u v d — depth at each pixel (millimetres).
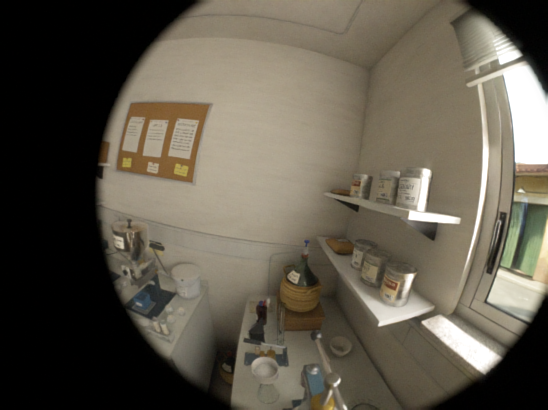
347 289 1190
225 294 1117
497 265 352
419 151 721
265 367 419
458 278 437
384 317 430
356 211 1238
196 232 1008
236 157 1098
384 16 716
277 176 1196
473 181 450
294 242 1264
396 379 493
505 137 366
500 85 352
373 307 482
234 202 1116
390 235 847
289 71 1147
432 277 541
